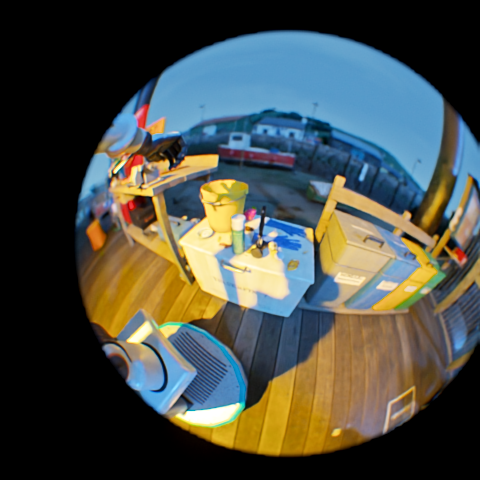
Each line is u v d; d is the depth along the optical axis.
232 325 0.738
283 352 0.666
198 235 0.599
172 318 0.583
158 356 0.122
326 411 0.284
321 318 0.932
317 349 0.714
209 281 0.749
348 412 0.243
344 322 0.920
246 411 0.248
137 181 0.254
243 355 0.588
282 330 0.801
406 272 0.630
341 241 0.613
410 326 0.862
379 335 0.811
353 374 0.531
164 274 0.822
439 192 0.712
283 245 0.710
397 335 0.788
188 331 0.421
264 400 0.349
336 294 0.844
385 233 0.792
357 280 0.718
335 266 0.666
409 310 1.056
